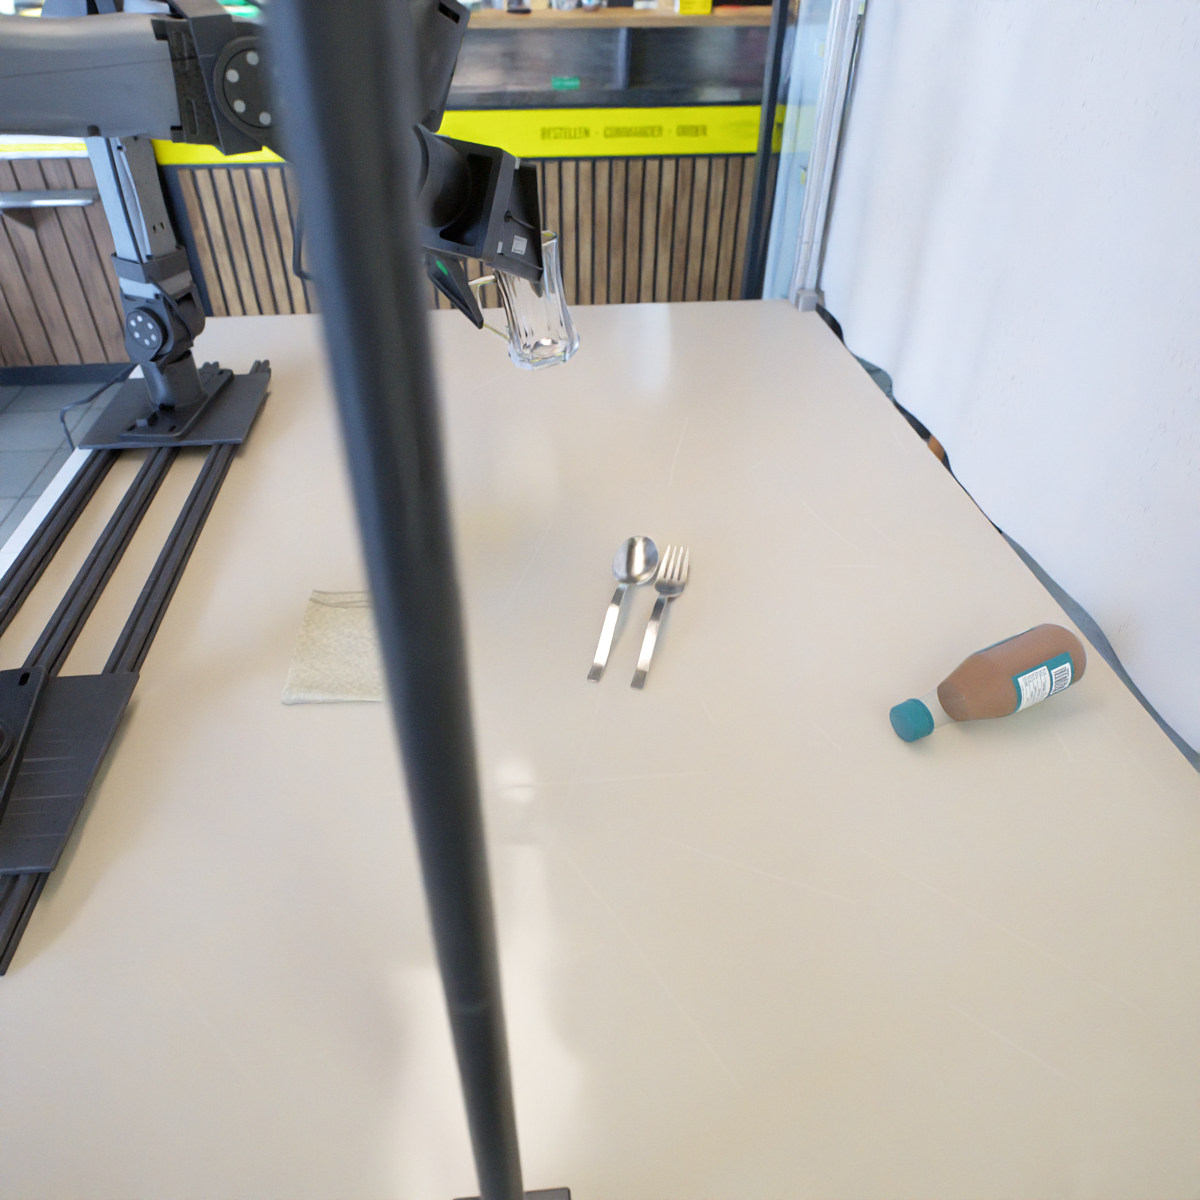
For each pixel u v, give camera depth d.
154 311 0.985
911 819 0.635
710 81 3.091
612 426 1.113
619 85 3.035
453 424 1.117
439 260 0.775
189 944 0.559
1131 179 0.722
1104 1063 0.501
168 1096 0.487
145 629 0.772
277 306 3.325
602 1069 0.499
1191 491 0.674
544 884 0.593
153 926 0.568
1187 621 0.679
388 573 0.155
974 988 0.536
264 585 0.853
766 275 2.201
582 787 0.658
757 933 0.565
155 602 0.799
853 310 1.283
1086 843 0.619
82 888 0.590
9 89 0.430
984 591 0.846
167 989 0.535
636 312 1.425
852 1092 0.489
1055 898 0.585
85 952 0.554
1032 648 0.693
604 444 1.076
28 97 0.435
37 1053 0.506
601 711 0.720
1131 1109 0.482
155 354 1.017
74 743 0.657
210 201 3.065
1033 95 0.853
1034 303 0.851
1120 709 0.722
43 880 0.589
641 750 0.687
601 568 0.875
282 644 0.785
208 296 3.278
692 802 0.647
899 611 0.822
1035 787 0.658
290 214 3.131
